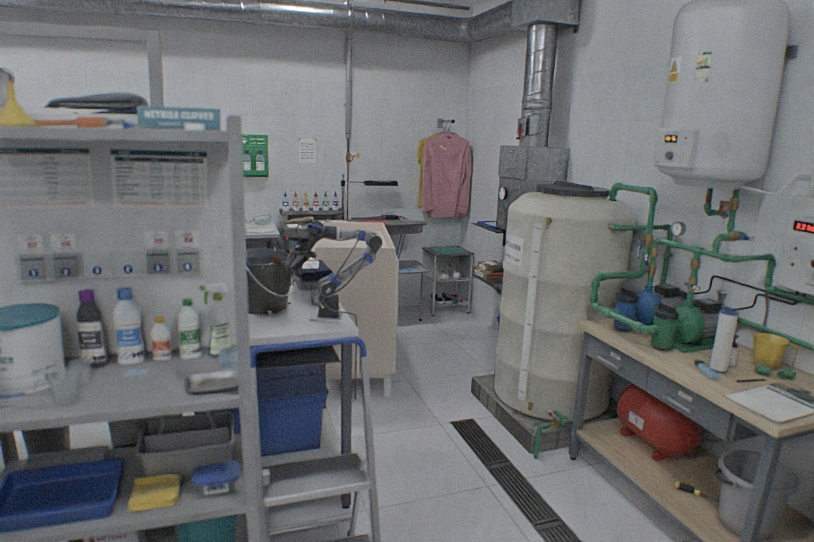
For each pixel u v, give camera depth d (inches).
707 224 102.16
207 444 75.02
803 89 82.84
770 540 78.94
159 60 68.64
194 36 165.61
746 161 82.17
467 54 195.73
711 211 96.42
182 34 164.37
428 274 207.42
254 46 171.99
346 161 188.79
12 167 63.78
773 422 68.55
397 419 126.51
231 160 56.18
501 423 125.34
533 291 113.57
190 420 77.87
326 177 189.57
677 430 95.59
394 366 133.86
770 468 69.39
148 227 70.64
